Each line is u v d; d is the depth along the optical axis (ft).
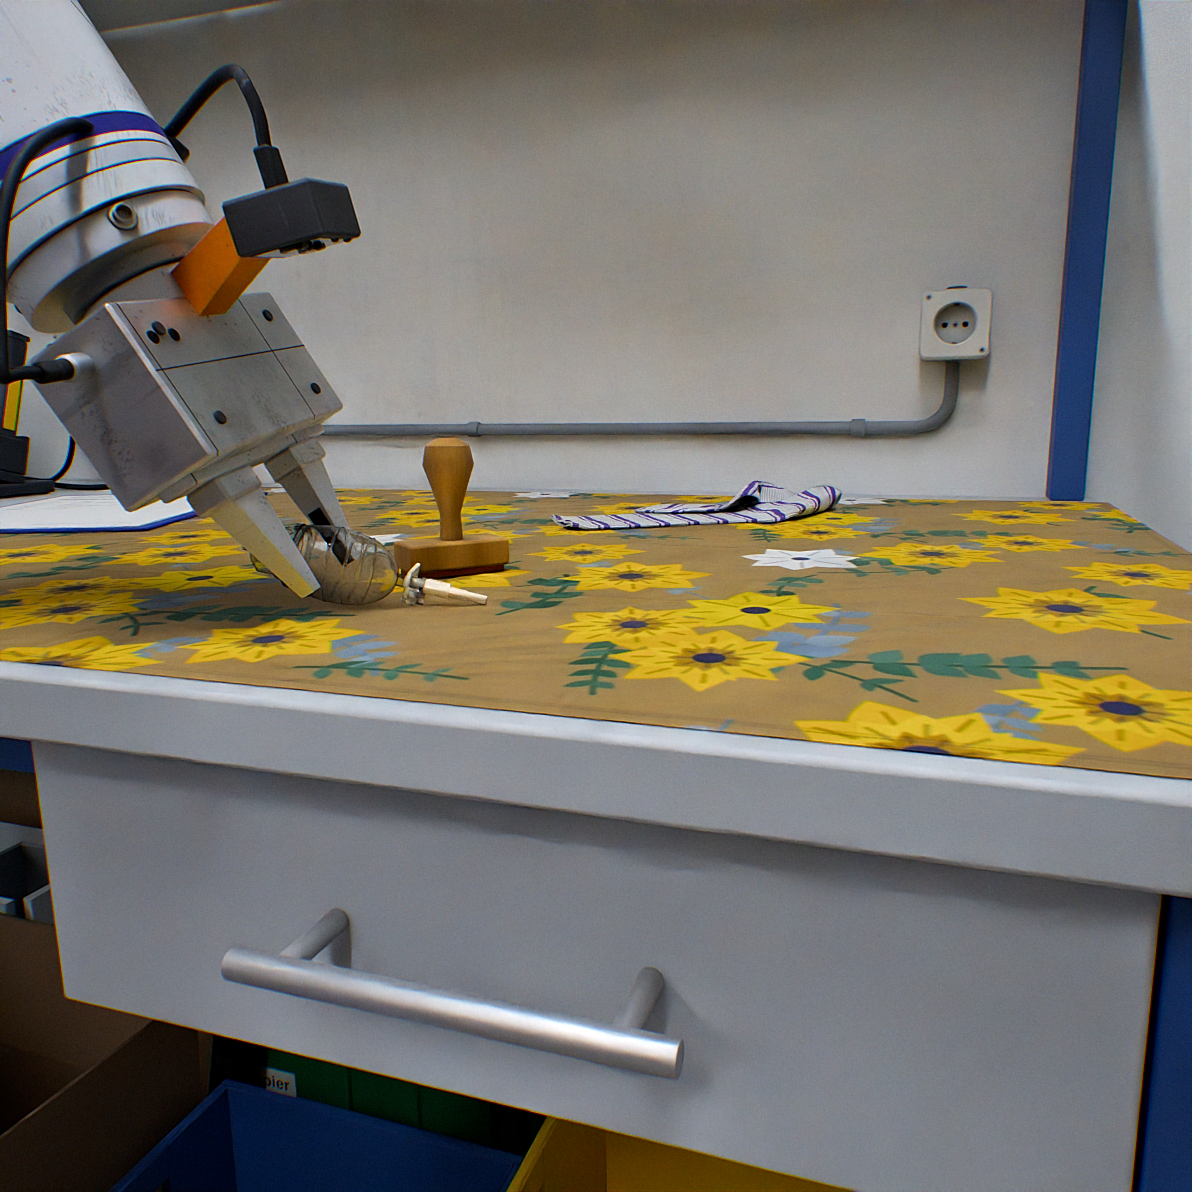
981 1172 1.015
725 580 1.760
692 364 3.508
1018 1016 0.971
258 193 1.316
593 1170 2.771
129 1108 2.596
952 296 3.029
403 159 3.730
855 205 3.229
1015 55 2.999
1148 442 3.075
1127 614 1.442
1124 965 0.927
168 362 1.291
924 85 3.096
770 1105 1.083
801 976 1.041
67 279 1.313
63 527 2.579
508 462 3.822
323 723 1.068
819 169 3.245
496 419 3.805
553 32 3.451
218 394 1.361
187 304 1.401
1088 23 2.787
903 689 1.085
